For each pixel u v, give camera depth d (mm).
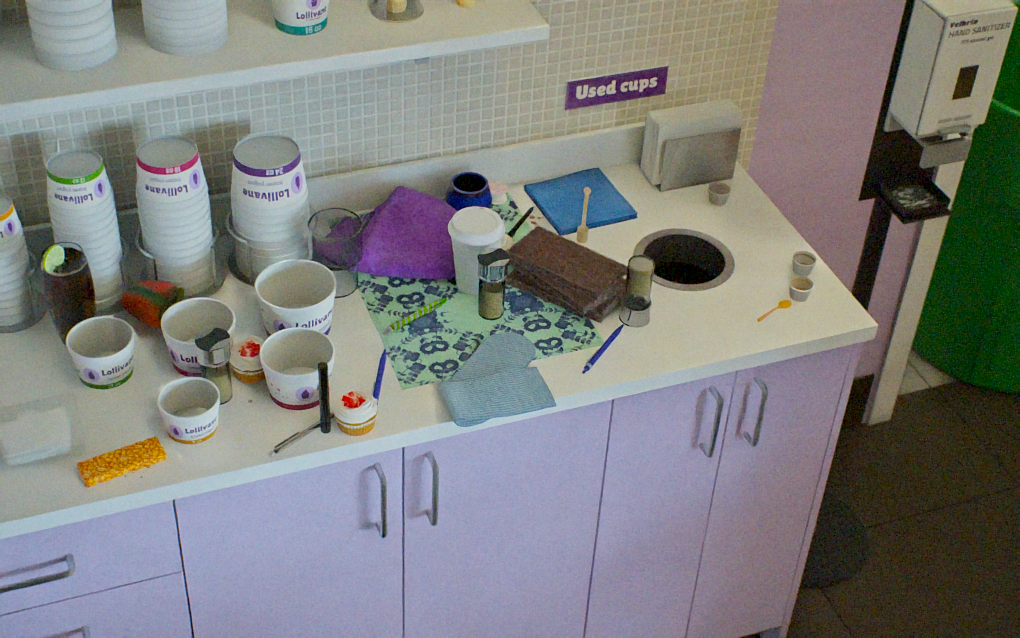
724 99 2702
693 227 2614
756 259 2549
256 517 2224
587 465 2424
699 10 2622
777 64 2764
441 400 2243
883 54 2844
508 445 2325
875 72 2865
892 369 3454
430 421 2207
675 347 2361
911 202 2607
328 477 2225
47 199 2263
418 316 2375
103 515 2076
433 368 2296
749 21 2677
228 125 2426
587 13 2541
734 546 2719
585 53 2592
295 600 2374
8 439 2105
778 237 2602
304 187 2383
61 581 2162
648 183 2713
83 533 2118
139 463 2096
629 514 2546
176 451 2136
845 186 3033
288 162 2334
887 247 3197
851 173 3016
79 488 2073
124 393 2225
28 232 2395
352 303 2411
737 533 2697
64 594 2181
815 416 2561
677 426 2444
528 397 2249
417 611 2504
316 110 2468
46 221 2417
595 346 2354
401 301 2418
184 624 2316
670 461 2496
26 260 2299
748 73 2753
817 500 2722
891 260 3229
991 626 3102
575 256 2424
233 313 2258
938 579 3195
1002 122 3235
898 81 2465
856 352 2491
